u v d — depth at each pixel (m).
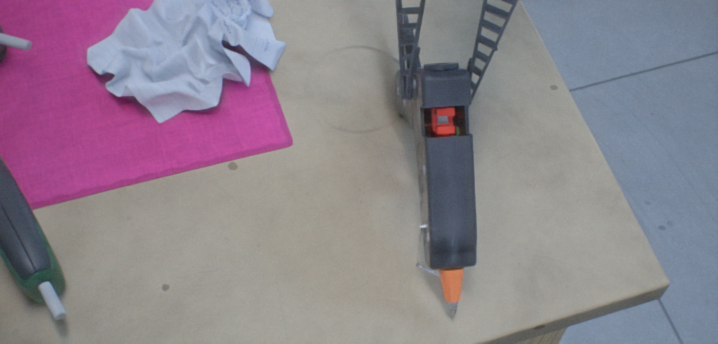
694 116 1.649
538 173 0.692
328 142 0.697
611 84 1.674
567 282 0.652
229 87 0.714
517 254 0.660
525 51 0.743
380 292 0.642
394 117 0.709
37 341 0.616
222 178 0.679
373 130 0.703
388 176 0.685
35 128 0.690
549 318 0.639
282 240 0.658
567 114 0.717
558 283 0.651
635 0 1.767
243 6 0.728
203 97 0.687
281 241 0.657
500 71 0.733
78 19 0.738
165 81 0.689
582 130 0.711
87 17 0.740
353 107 0.712
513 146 0.702
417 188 0.682
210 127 0.697
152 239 0.654
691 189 1.580
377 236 0.662
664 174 1.591
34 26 0.733
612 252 0.664
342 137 0.699
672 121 1.642
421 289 0.645
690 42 1.726
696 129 1.637
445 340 0.628
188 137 0.692
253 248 0.654
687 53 1.713
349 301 0.638
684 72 1.693
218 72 0.711
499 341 0.638
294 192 0.676
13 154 0.679
